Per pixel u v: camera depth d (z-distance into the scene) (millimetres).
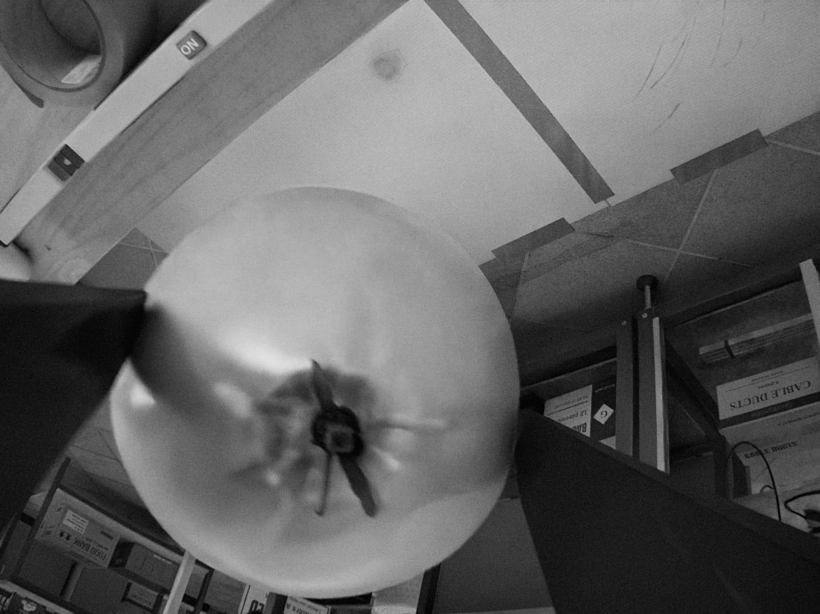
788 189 1263
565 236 1479
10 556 4284
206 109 435
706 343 1431
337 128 1370
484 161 1366
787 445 1453
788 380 1406
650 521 93
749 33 1044
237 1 312
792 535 78
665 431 1238
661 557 88
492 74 1213
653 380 1315
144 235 1743
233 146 1454
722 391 1516
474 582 2048
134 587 4936
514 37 1150
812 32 1010
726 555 78
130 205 519
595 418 1537
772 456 1500
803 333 1326
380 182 1458
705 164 1262
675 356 1495
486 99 1256
